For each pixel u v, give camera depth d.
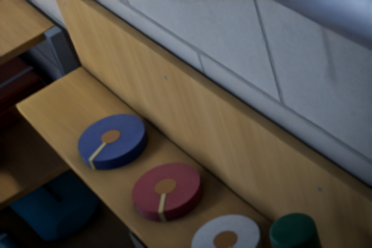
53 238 2.474
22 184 2.190
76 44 1.959
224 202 1.505
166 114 1.638
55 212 2.467
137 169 1.647
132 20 1.608
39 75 2.638
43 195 2.535
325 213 1.222
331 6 0.750
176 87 1.510
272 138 1.255
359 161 1.103
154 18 1.501
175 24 1.429
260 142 1.302
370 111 1.016
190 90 1.455
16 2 2.236
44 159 2.255
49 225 2.455
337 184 1.140
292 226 1.137
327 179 1.159
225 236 1.399
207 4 1.277
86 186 2.565
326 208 1.210
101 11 1.691
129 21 1.626
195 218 1.492
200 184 1.532
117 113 1.817
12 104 2.427
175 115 1.594
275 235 1.132
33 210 2.511
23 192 2.177
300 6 0.795
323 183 1.177
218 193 1.529
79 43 1.931
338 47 1.009
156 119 1.711
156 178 1.571
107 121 1.759
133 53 1.625
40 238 2.535
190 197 1.504
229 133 1.398
